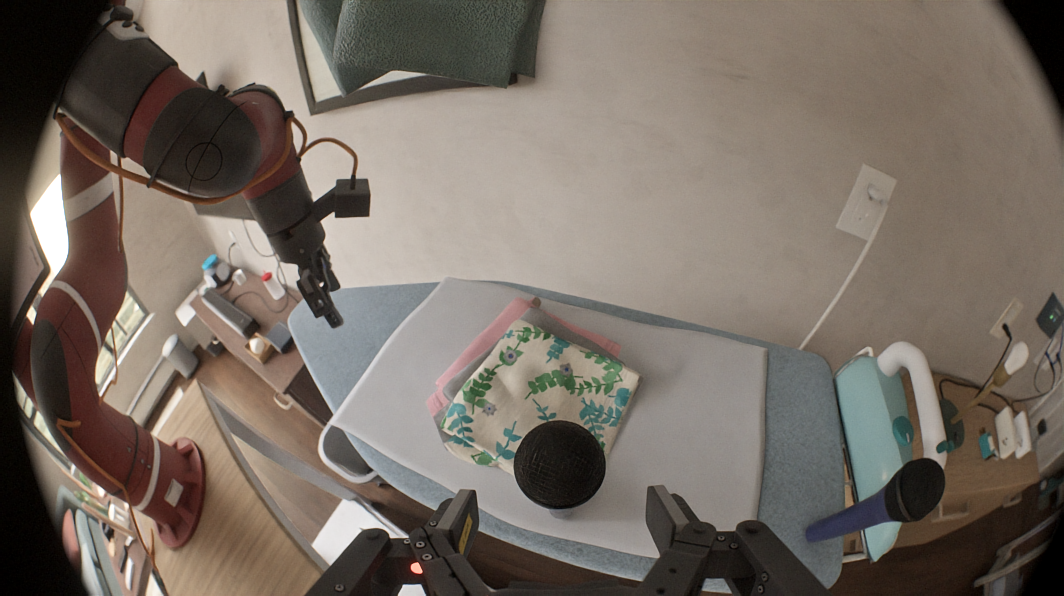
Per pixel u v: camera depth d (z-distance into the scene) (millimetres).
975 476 221
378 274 878
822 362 383
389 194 640
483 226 626
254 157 172
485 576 857
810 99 278
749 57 277
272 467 1039
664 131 393
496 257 675
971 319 305
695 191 439
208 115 115
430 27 186
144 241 945
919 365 226
